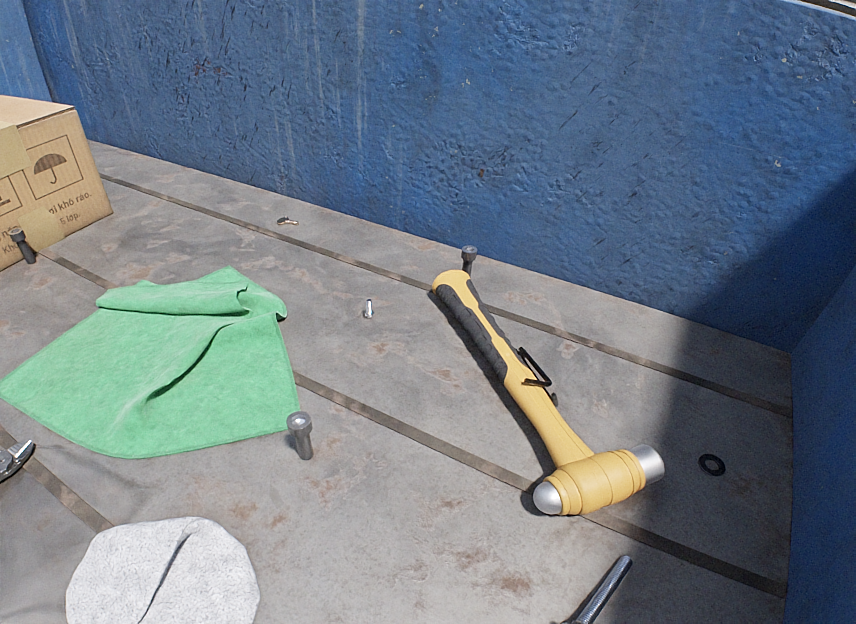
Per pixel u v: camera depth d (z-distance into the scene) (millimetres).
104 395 431
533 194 567
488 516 360
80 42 802
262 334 494
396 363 484
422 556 334
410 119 587
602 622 299
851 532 268
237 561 314
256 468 385
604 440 419
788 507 365
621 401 456
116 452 384
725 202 468
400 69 554
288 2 567
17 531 323
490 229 625
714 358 507
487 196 599
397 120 597
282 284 582
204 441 399
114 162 867
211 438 402
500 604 309
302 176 733
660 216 510
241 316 522
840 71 354
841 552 267
